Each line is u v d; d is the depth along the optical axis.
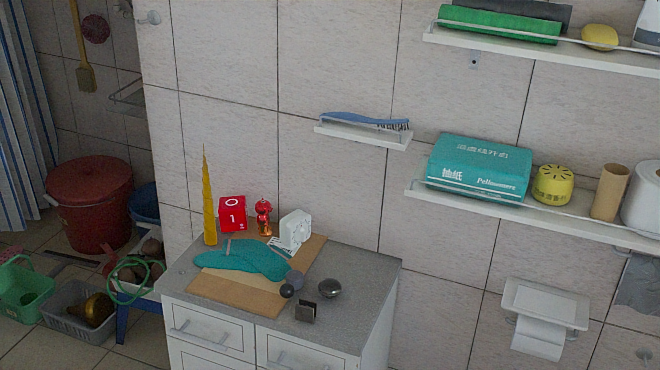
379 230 1.443
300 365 1.324
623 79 1.088
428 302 1.492
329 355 1.276
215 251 1.441
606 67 0.944
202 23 1.345
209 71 1.399
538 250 1.314
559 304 1.297
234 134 1.460
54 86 2.582
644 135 1.121
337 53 1.263
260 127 1.423
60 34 2.435
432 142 1.282
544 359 1.448
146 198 2.519
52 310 2.189
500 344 1.474
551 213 1.131
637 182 1.067
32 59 2.306
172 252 1.742
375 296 1.343
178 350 1.459
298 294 1.340
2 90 2.216
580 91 1.124
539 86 1.147
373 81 1.264
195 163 1.549
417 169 1.245
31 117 2.333
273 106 1.382
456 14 1.020
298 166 1.437
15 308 2.144
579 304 1.299
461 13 1.018
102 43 2.379
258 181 1.503
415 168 1.326
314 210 1.483
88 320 2.118
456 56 1.176
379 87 1.265
